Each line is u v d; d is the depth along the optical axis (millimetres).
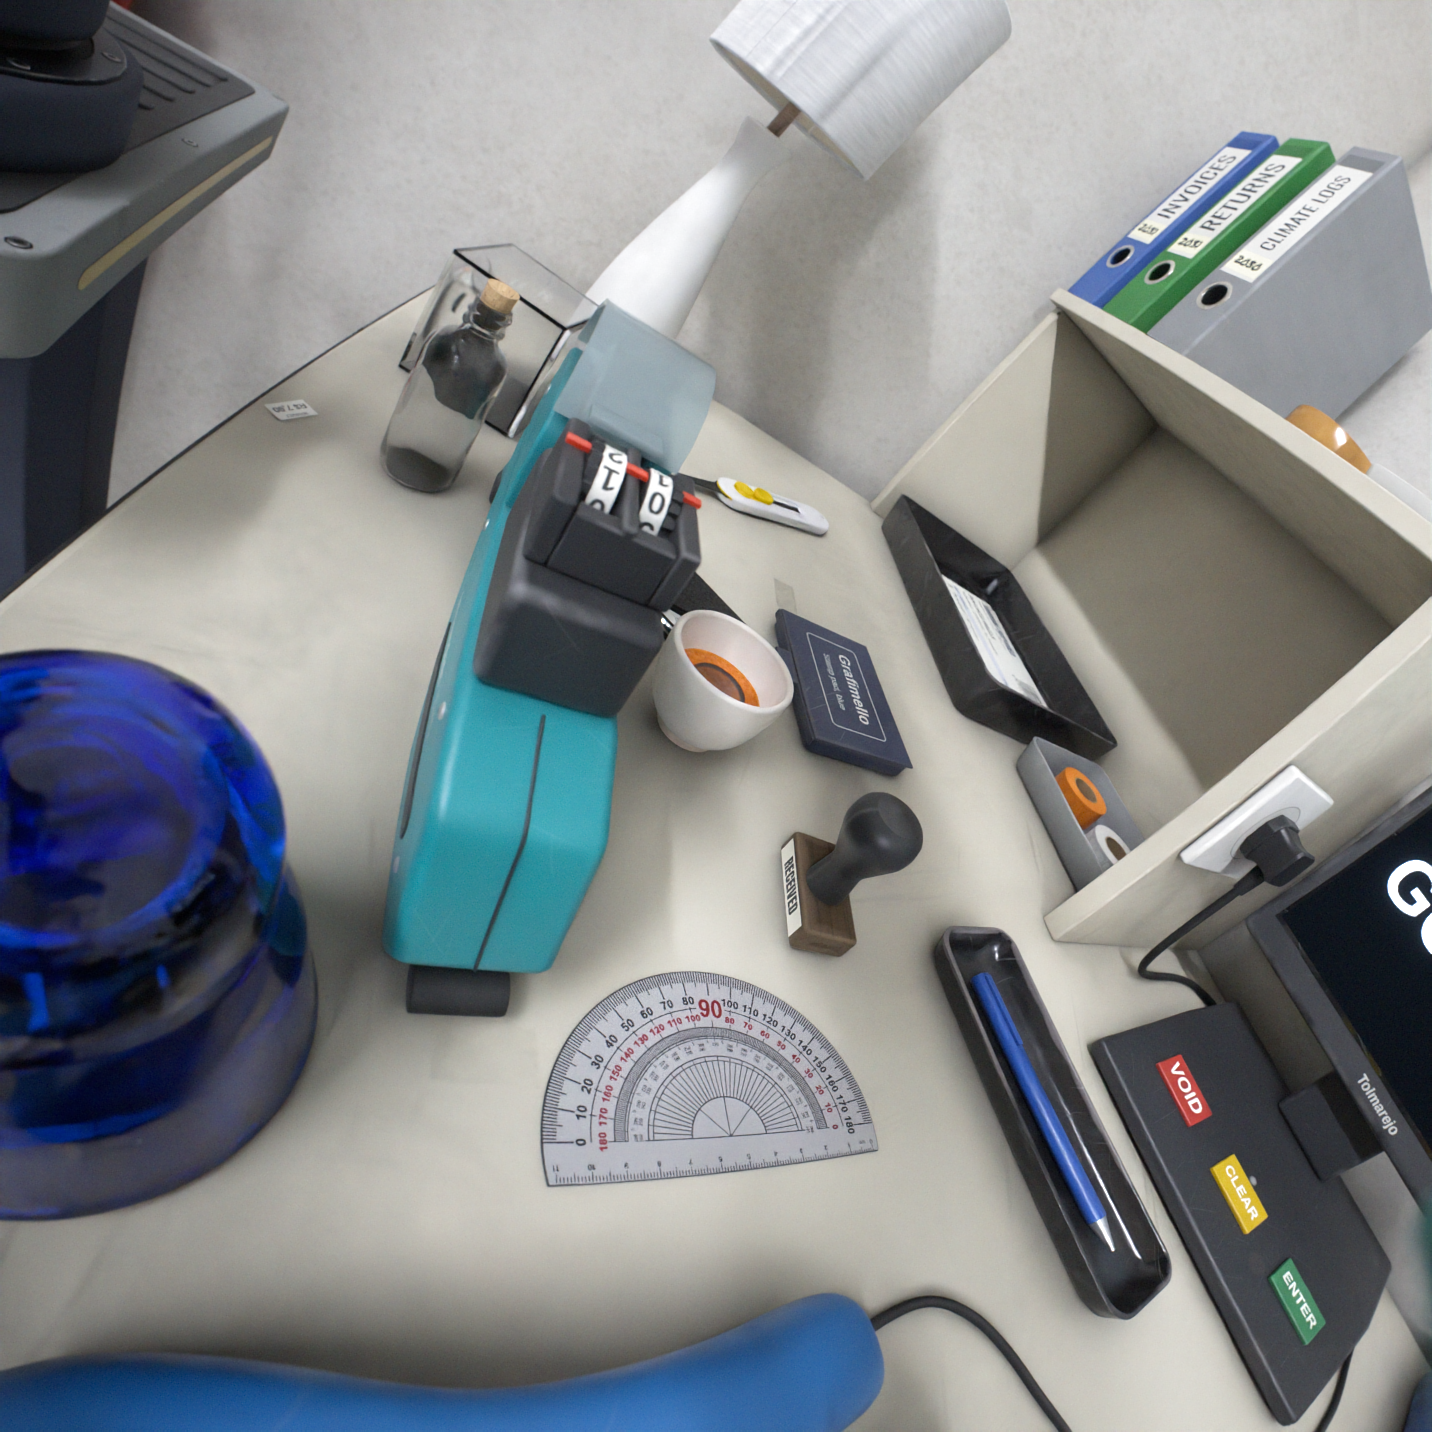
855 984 260
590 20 361
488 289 205
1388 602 484
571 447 126
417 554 217
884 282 629
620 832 222
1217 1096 343
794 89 331
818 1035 226
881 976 274
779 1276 148
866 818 241
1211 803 366
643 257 403
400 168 367
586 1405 66
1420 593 384
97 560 107
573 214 463
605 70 393
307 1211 81
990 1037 291
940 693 537
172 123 110
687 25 394
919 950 305
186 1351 52
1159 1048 350
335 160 337
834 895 257
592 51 378
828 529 601
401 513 220
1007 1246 209
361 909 131
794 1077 206
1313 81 598
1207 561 689
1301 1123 359
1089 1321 202
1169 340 516
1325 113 631
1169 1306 232
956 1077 261
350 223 373
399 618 194
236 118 138
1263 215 520
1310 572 608
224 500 152
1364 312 539
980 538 828
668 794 254
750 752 313
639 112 429
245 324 372
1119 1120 313
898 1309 159
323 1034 105
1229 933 553
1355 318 541
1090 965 409
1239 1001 524
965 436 722
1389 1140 308
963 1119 245
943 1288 179
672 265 413
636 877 215
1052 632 794
